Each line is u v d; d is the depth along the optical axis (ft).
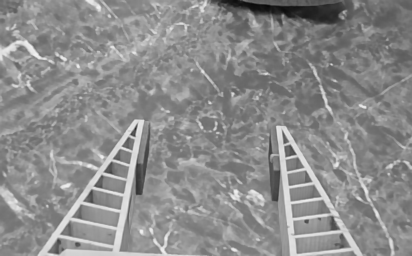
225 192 1.620
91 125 1.680
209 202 1.605
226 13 1.872
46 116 1.683
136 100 1.722
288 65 1.804
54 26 1.813
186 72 1.772
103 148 1.652
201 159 1.657
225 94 1.748
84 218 0.959
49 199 1.580
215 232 1.571
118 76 1.752
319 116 1.737
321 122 1.729
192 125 1.699
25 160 1.623
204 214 1.590
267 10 1.887
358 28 1.880
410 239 1.594
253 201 1.614
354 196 1.638
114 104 1.712
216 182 1.631
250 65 1.796
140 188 1.061
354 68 1.815
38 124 1.671
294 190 1.008
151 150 1.659
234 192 1.621
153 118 1.701
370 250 1.575
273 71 1.792
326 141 1.704
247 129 1.705
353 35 1.867
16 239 1.529
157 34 1.823
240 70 1.786
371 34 1.873
